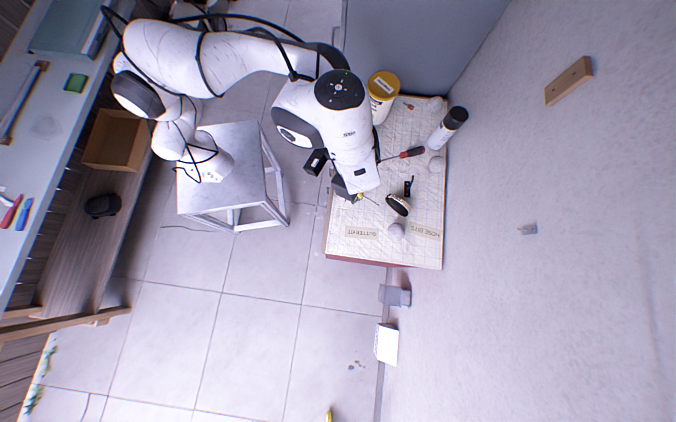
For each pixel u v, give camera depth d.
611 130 0.403
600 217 0.399
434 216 0.949
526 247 0.537
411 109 1.057
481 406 0.616
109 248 1.530
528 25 0.636
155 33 0.419
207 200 1.140
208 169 1.083
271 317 1.696
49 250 1.553
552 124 0.523
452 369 0.763
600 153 0.414
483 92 0.816
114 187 1.624
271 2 2.355
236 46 0.437
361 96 0.337
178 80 0.436
